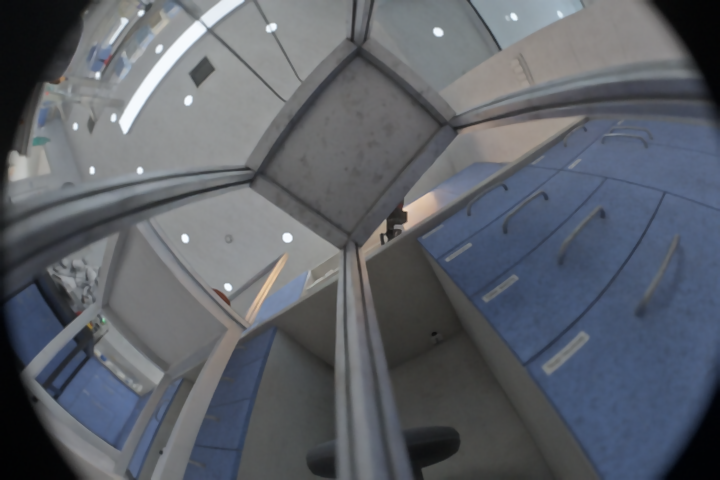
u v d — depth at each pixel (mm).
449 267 415
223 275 2425
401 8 1326
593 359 121
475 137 1494
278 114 335
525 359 184
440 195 1554
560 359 152
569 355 147
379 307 703
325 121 387
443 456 240
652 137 172
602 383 95
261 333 684
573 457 81
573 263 224
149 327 516
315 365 729
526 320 222
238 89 1541
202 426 356
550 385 139
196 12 625
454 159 2124
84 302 785
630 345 93
